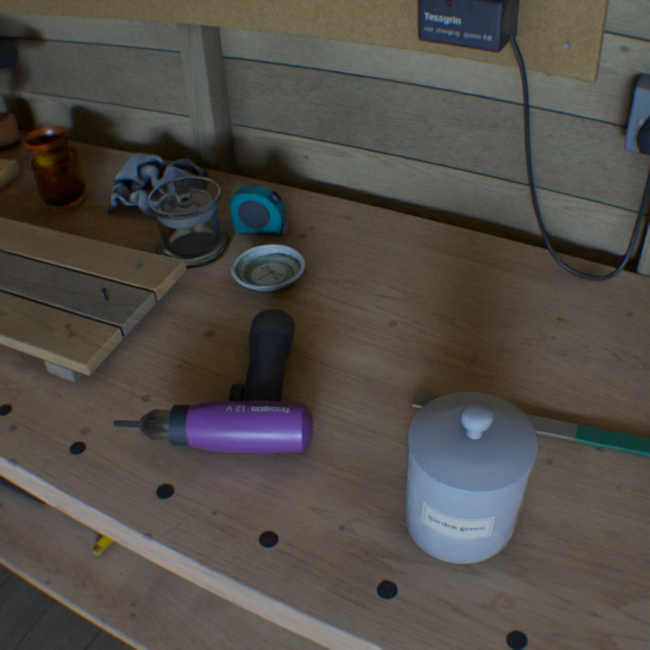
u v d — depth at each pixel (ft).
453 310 2.899
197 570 2.073
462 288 3.006
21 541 4.508
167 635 4.003
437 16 2.474
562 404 2.482
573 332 2.770
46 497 2.369
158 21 3.371
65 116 4.455
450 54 2.802
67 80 4.240
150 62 3.844
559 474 2.250
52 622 4.863
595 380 2.564
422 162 3.448
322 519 2.163
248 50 3.503
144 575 4.323
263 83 3.590
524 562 2.011
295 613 1.929
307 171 3.817
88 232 3.458
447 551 1.984
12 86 4.523
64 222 3.544
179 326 2.883
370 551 2.069
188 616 4.102
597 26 2.446
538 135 3.068
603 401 2.482
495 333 2.783
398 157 3.495
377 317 2.882
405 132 3.386
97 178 3.886
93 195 3.740
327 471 2.305
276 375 2.476
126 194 3.556
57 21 3.968
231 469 2.323
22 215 3.626
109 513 2.193
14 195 3.801
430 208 3.592
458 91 3.123
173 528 2.148
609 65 2.717
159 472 2.318
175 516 2.183
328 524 2.148
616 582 1.933
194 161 4.164
